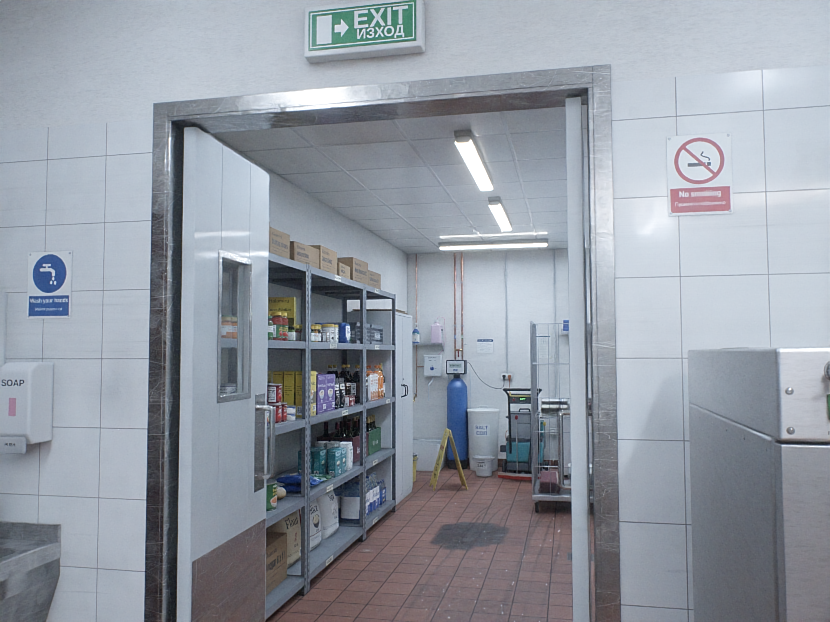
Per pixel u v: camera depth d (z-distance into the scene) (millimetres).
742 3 1743
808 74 1703
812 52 1704
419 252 9094
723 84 1743
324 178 5230
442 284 9094
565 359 8719
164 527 1994
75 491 2060
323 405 4635
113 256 2075
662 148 1765
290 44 1993
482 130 4112
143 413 2028
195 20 2060
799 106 1703
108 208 2087
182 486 2033
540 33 1845
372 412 6469
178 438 2072
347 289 5488
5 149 2174
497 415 8567
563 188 5570
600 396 1759
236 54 2026
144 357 2036
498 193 5739
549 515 6167
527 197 5890
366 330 5799
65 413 2081
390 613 3856
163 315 2026
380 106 1939
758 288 1701
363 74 1942
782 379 909
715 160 1734
